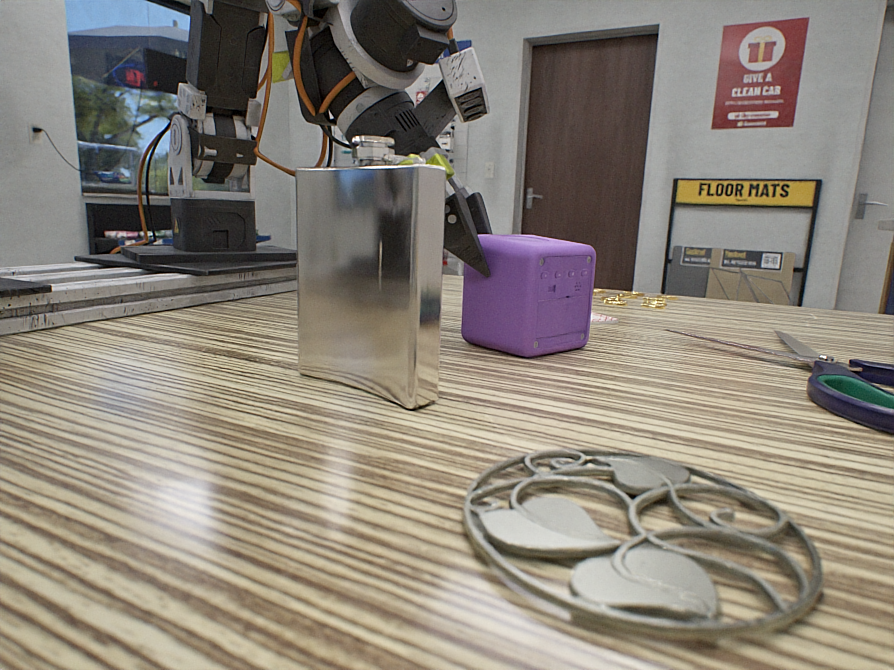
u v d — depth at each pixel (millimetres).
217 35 578
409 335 291
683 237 3875
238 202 658
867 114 3445
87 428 261
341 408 299
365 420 283
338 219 319
